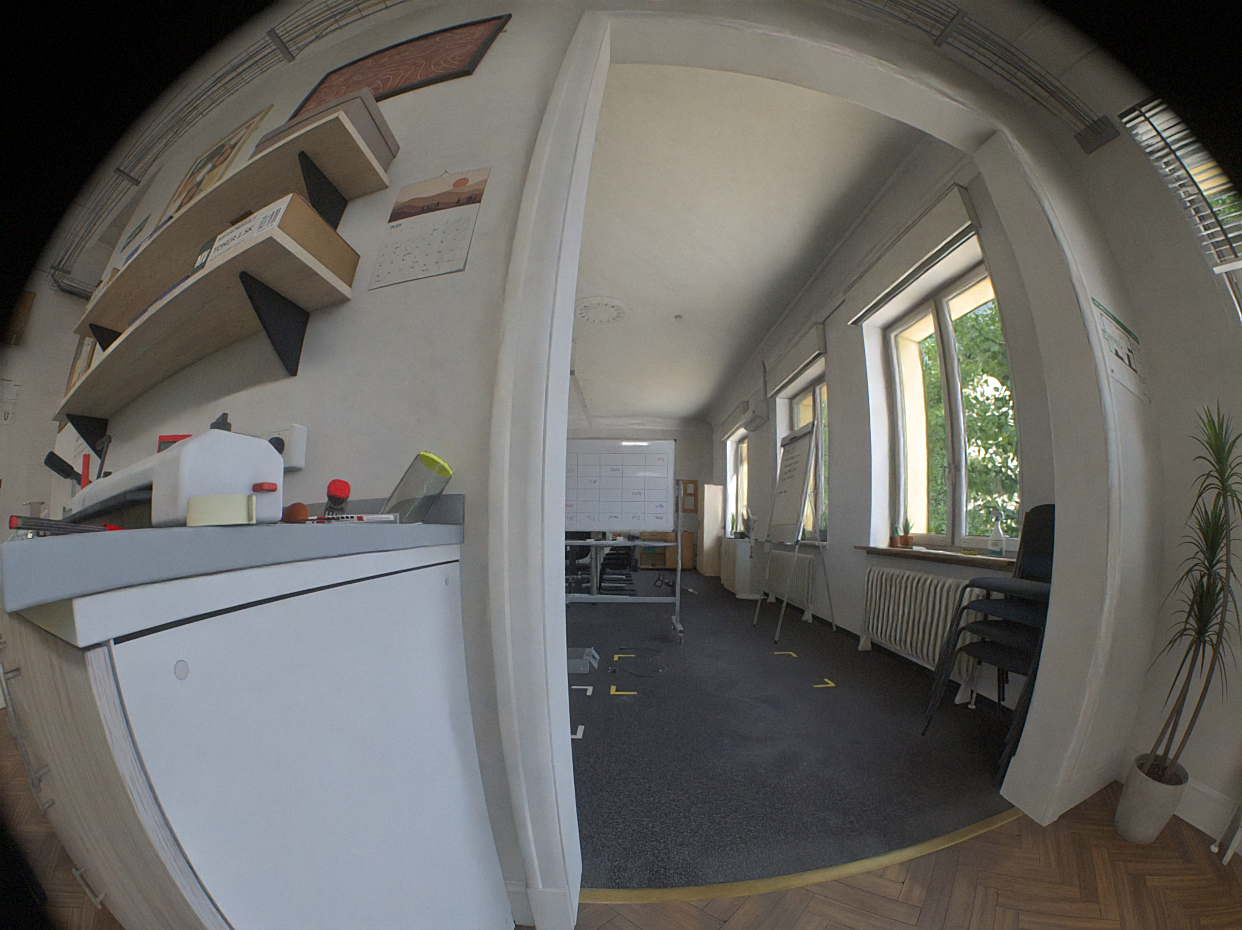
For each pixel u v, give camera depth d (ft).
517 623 2.045
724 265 10.712
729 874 3.010
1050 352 2.665
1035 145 1.730
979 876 2.382
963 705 6.069
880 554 9.600
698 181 6.935
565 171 1.714
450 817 1.683
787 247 9.366
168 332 1.096
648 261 10.654
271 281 1.256
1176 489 2.224
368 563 1.188
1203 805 1.257
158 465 0.504
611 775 4.637
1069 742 2.633
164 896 0.263
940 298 6.850
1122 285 2.068
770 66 1.980
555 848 2.242
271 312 1.393
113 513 0.494
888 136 4.291
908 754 4.759
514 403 1.904
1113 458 2.225
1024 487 5.041
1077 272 1.971
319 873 0.722
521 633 2.052
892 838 3.203
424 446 1.948
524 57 1.457
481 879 1.916
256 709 0.652
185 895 0.270
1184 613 2.180
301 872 0.653
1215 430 1.171
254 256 0.991
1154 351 2.037
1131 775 2.113
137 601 0.336
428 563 1.653
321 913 0.662
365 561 1.169
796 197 7.109
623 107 4.540
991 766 4.067
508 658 2.049
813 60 1.746
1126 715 2.738
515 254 1.765
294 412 1.833
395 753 1.292
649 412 28.670
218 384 1.711
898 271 6.875
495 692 2.142
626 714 6.401
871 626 9.386
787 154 5.639
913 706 6.290
